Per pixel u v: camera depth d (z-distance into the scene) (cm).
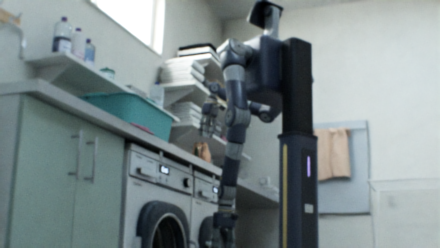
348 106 450.2
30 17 262.9
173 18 412.6
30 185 170.4
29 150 170.9
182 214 255.5
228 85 234.3
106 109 246.5
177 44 416.7
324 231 435.1
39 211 173.5
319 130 445.9
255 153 469.7
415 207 414.7
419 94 431.9
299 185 225.1
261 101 255.0
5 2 247.0
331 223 434.5
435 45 435.6
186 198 271.6
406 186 398.9
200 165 281.3
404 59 442.1
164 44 396.4
